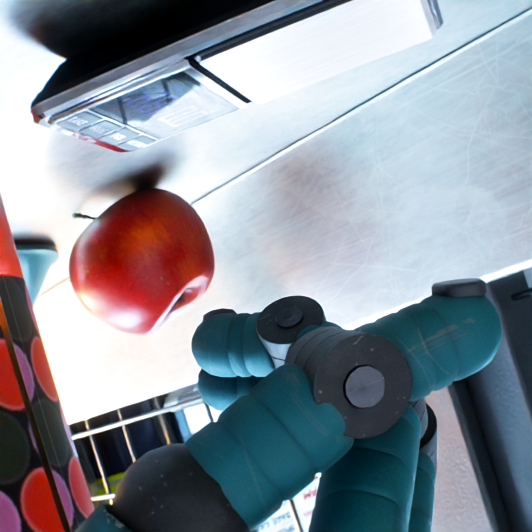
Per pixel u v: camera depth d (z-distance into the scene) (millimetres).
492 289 391
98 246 392
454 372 127
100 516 117
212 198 474
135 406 2127
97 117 246
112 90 233
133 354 550
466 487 404
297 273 438
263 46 228
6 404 240
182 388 1868
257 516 118
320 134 413
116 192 413
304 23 222
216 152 400
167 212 402
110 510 123
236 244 466
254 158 434
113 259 390
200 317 497
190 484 115
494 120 347
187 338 508
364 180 399
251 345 160
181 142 367
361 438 122
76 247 402
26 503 235
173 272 397
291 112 375
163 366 529
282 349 156
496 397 397
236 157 421
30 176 344
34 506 236
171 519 113
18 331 255
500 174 349
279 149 432
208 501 114
